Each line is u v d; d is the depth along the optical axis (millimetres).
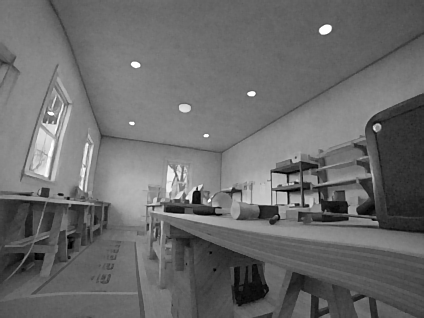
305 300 1422
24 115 1714
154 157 6796
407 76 2105
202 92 3836
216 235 170
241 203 299
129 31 2265
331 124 3256
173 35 2393
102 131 5856
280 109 4320
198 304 378
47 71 1977
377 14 1836
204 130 5746
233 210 307
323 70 2858
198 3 1898
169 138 6465
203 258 436
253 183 5479
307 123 3835
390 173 93
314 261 74
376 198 99
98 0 1803
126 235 4900
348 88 2914
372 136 104
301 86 3387
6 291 1259
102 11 1930
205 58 2869
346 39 2177
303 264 80
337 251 65
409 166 84
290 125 4328
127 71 3128
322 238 77
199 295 389
